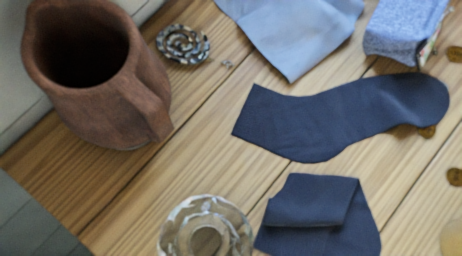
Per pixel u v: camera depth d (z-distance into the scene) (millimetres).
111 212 523
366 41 563
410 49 553
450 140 560
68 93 385
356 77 587
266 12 588
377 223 524
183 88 577
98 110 414
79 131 466
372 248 512
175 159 545
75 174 537
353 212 525
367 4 625
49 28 429
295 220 507
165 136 461
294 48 578
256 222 522
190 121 562
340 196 524
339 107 569
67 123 466
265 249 509
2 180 589
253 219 523
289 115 565
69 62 484
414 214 529
